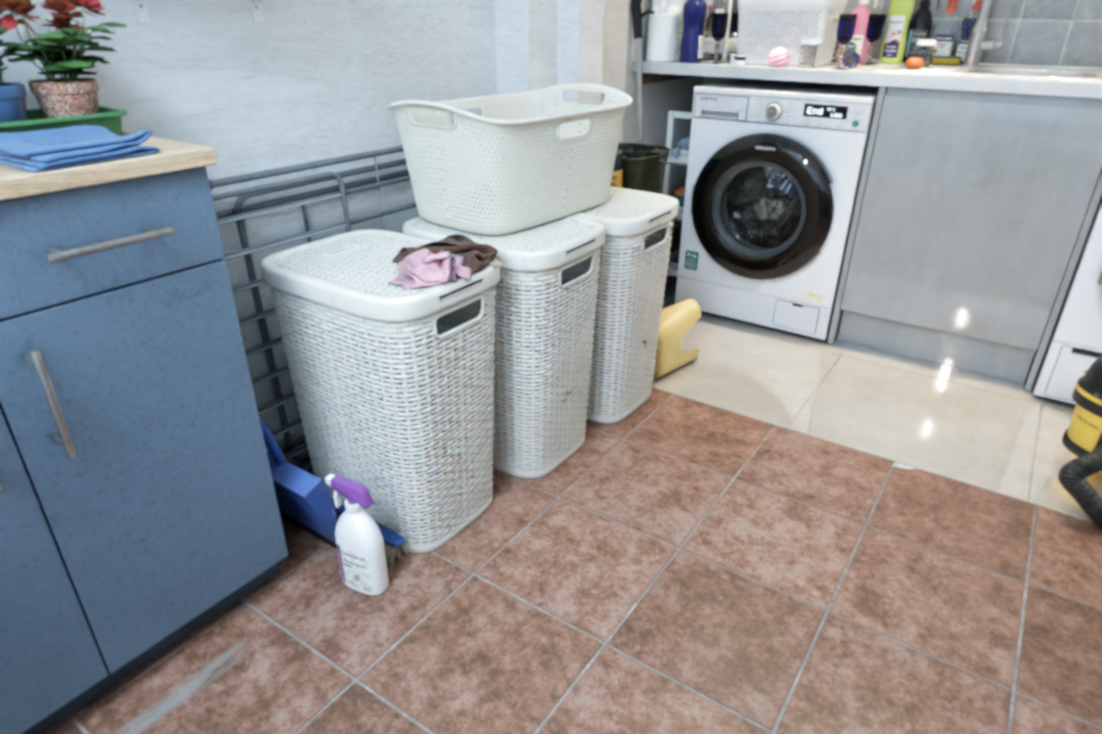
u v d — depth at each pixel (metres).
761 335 2.627
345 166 1.752
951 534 1.626
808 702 1.226
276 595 1.441
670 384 2.275
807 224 2.381
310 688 1.243
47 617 1.067
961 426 2.054
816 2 2.245
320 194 1.687
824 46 2.336
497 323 1.622
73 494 1.051
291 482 1.437
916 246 2.280
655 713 1.204
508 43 2.057
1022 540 1.609
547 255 1.513
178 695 1.228
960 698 1.236
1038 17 2.381
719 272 2.684
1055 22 2.361
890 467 1.869
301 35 1.560
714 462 1.880
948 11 2.466
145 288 1.058
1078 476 1.622
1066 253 2.060
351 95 1.711
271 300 1.677
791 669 1.287
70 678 1.123
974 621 1.393
